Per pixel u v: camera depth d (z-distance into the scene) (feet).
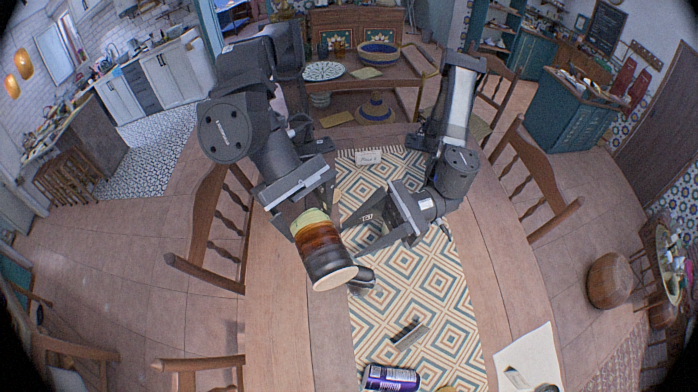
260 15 17.662
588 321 2.413
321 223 1.103
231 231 4.421
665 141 2.552
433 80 8.485
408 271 1.695
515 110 7.411
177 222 4.467
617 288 2.006
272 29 1.047
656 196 3.113
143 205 4.719
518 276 1.555
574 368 1.811
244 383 2.415
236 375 1.315
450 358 1.194
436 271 1.678
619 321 1.964
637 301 1.982
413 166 2.403
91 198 4.299
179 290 3.408
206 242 1.611
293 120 1.987
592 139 5.410
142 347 2.309
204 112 0.557
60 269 2.540
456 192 1.032
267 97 0.807
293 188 0.877
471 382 1.026
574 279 3.211
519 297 1.427
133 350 2.167
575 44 6.162
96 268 3.151
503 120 6.912
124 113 7.267
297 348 1.297
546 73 5.064
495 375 1.022
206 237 1.626
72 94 5.057
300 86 1.708
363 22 7.057
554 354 0.973
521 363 1.028
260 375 1.117
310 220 1.099
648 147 3.553
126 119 7.566
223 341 2.898
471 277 1.618
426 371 1.150
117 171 5.590
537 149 1.935
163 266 3.691
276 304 1.518
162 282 3.441
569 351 2.147
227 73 0.713
